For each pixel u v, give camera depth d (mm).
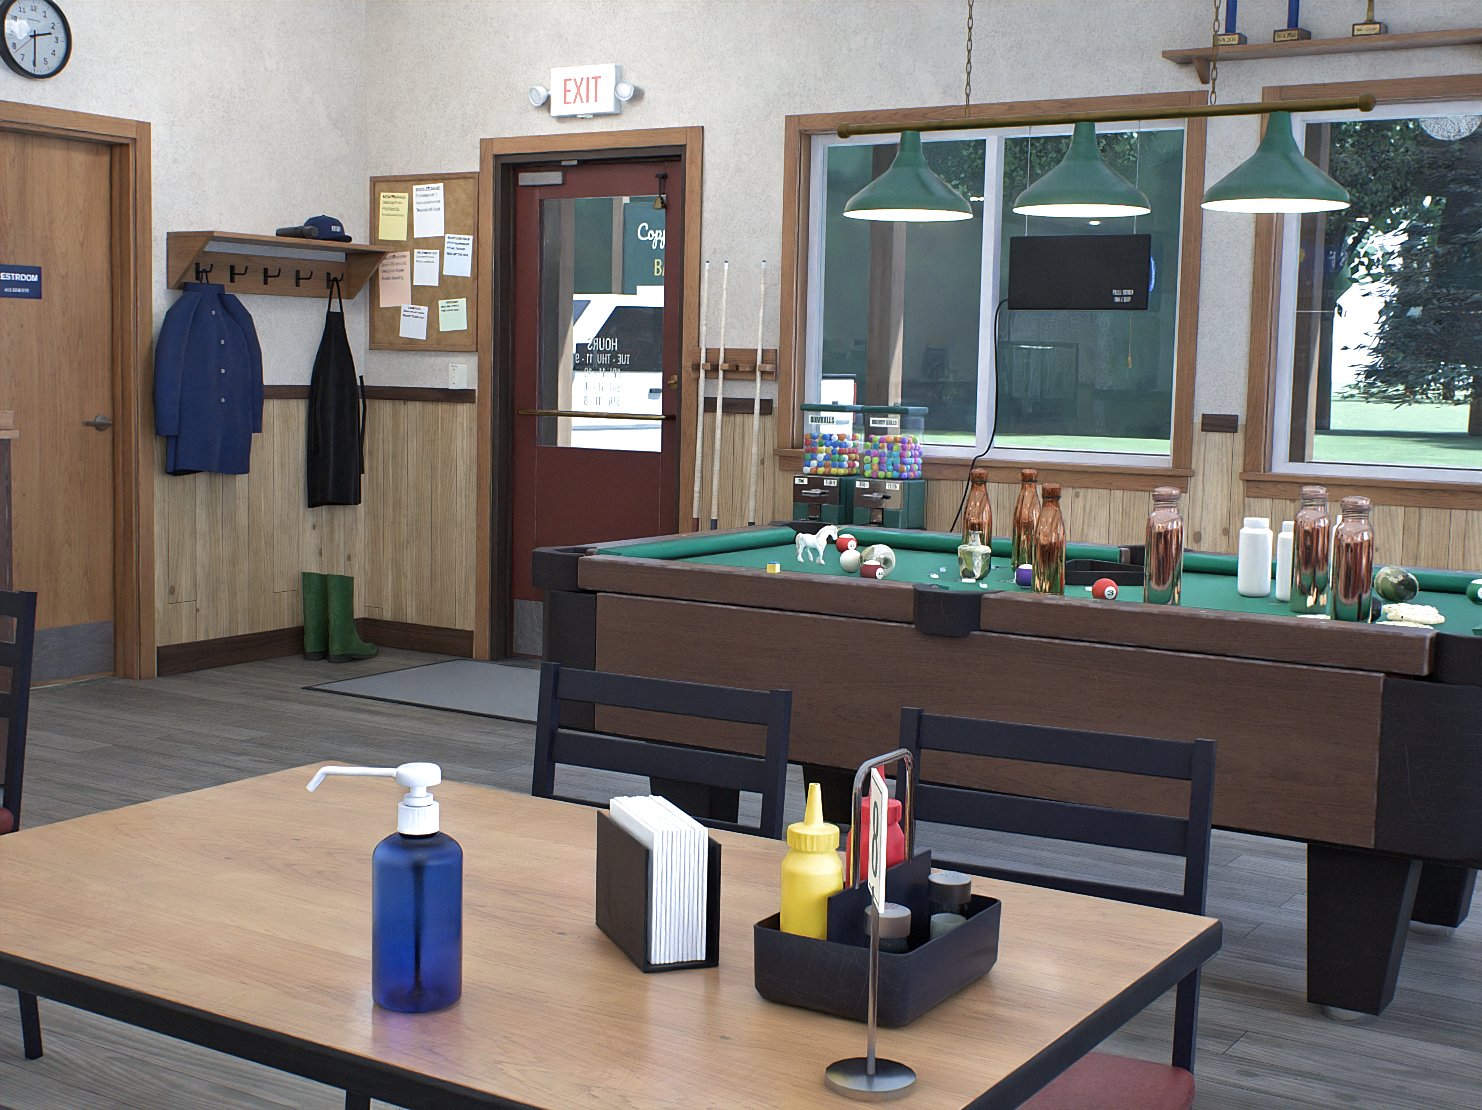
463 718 6712
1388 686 3415
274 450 7878
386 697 7061
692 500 7387
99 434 7237
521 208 7871
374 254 8049
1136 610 3684
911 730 2375
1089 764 2279
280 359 7870
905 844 1646
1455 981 4024
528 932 1746
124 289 7216
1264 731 3543
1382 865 3670
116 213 7192
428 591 8182
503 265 7861
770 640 4118
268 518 7877
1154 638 3668
